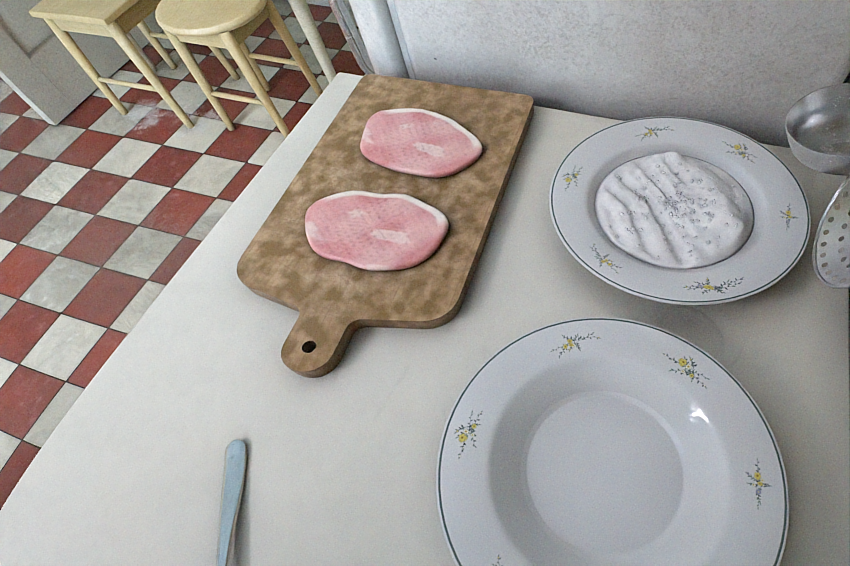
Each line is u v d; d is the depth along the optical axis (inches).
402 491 14.77
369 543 14.08
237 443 15.52
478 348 17.10
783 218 17.94
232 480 14.96
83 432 15.99
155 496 14.91
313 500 14.72
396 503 14.61
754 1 18.19
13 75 66.63
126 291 58.28
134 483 15.12
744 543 12.60
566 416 15.35
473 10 21.72
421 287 17.66
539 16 21.07
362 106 22.90
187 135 72.06
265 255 18.61
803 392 15.96
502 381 15.02
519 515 13.60
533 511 13.93
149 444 15.74
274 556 13.98
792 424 15.45
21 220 64.62
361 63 28.65
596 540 13.57
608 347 15.54
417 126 21.54
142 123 73.77
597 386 15.62
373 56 25.67
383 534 14.19
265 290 17.80
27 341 55.19
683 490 14.15
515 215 20.15
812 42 18.85
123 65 81.53
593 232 17.96
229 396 16.49
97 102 76.75
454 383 16.47
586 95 23.88
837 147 16.81
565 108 24.92
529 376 15.16
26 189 67.55
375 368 16.84
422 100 23.00
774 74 20.35
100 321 56.27
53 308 57.36
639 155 20.29
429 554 13.89
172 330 17.86
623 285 16.52
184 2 58.74
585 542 13.55
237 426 15.96
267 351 17.30
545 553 13.05
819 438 15.20
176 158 69.65
